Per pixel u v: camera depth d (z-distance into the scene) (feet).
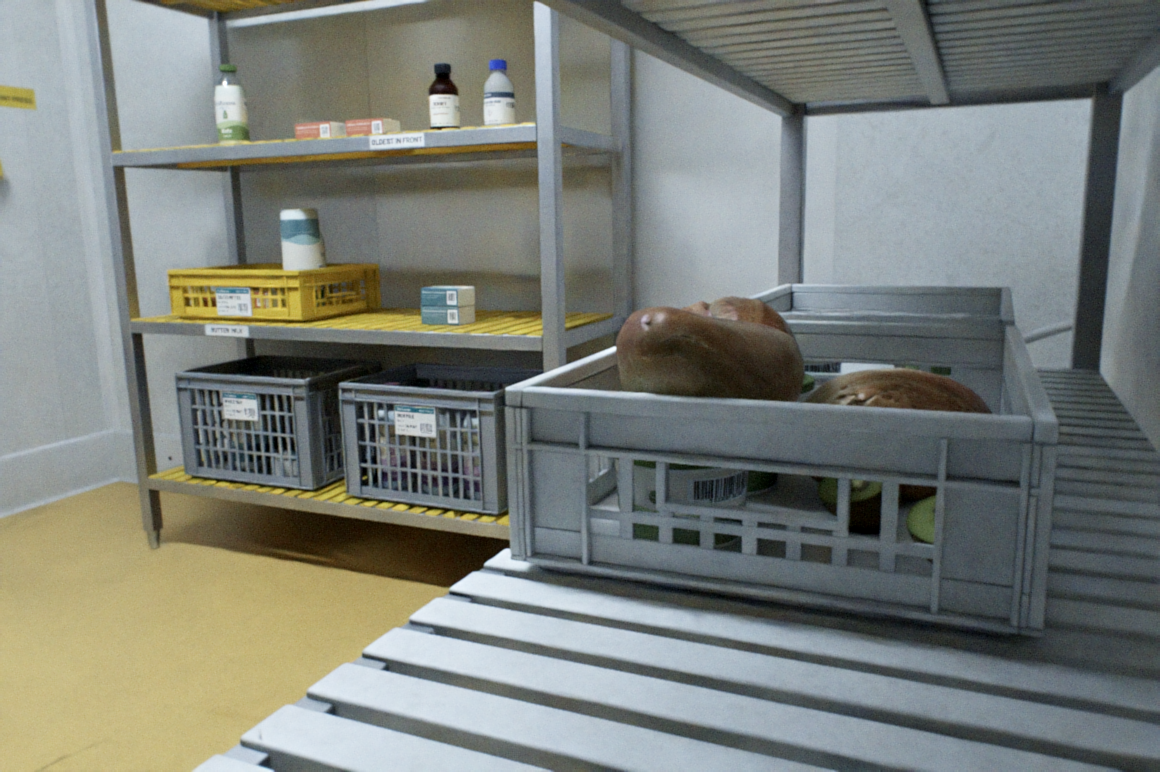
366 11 7.578
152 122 8.757
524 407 1.787
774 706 1.339
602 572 1.775
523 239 7.359
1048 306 5.900
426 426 6.346
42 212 8.862
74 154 9.131
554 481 1.808
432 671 1.484
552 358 5.750
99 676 5.483
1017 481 1.467
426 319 6.411
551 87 5.432
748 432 1.631
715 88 6.521
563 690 1.397
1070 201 5.745
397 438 6.491
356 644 5.833
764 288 6.632
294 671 5.496
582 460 1.749
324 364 7.816
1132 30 2.803
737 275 6.696
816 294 4.245
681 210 6.782
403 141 5.911
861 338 2.734
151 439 7.497
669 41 2.664
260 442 7.433
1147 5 2.435
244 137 6.950
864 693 1.370
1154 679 1.433
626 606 1.694
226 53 8.000
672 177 6.765
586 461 1.753
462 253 7.614
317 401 6.915
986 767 1.182
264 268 7.895
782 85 3.796
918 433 1.494
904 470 1.534
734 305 2.218
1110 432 2.938
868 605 1.579
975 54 3.137
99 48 6.860
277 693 5.242
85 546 7.734
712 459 1.648
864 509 1.880
